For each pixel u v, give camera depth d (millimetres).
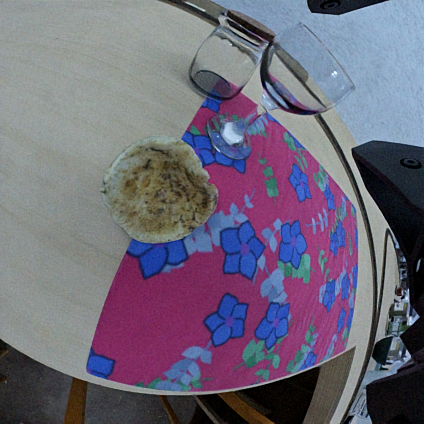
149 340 84
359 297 270
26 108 65
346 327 218
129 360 74
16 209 59
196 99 149
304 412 494
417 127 357
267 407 683
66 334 60
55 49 76
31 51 59
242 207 144
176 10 184
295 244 173
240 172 152
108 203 70
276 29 334
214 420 529
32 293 56
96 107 97
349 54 308
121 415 559
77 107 89
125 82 113
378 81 328
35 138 70
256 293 133
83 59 93
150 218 93
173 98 135
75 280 73
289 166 199
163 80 134
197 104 148
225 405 961
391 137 475
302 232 185
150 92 124
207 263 116
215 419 531
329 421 171
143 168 72
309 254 184
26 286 54
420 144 401
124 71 114
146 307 89
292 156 210
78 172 86
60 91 82
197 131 138
